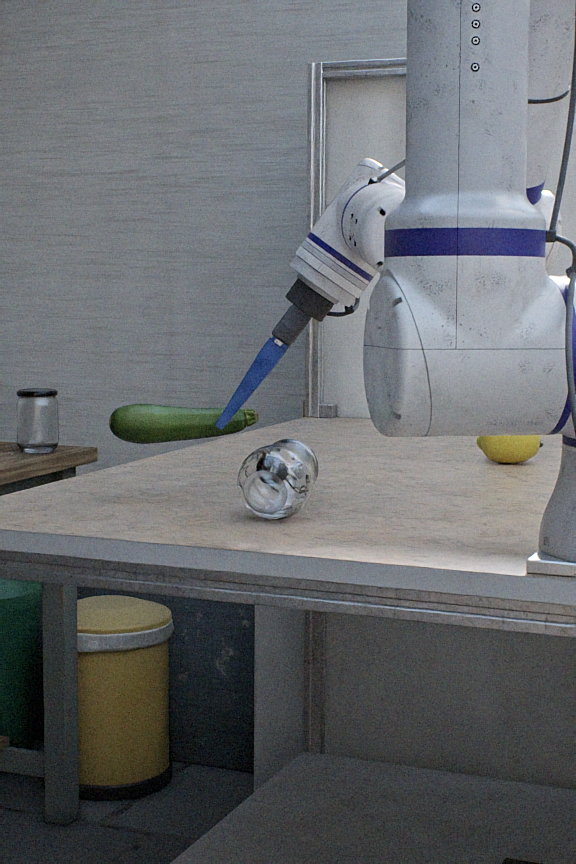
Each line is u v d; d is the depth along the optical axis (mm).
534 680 2826
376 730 2966
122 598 3370
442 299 1333
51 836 3050
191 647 3469
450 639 2883
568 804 2635
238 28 3251
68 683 3076
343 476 2059
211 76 3289
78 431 3524
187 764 3503
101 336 3472
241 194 3292
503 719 2859
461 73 1328
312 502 1832
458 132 1334
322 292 1810
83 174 3442
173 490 1920
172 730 3514
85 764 3250
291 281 3269
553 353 1345
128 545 1573
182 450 2329
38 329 3538
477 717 2879
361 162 1800
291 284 3270
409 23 1368
